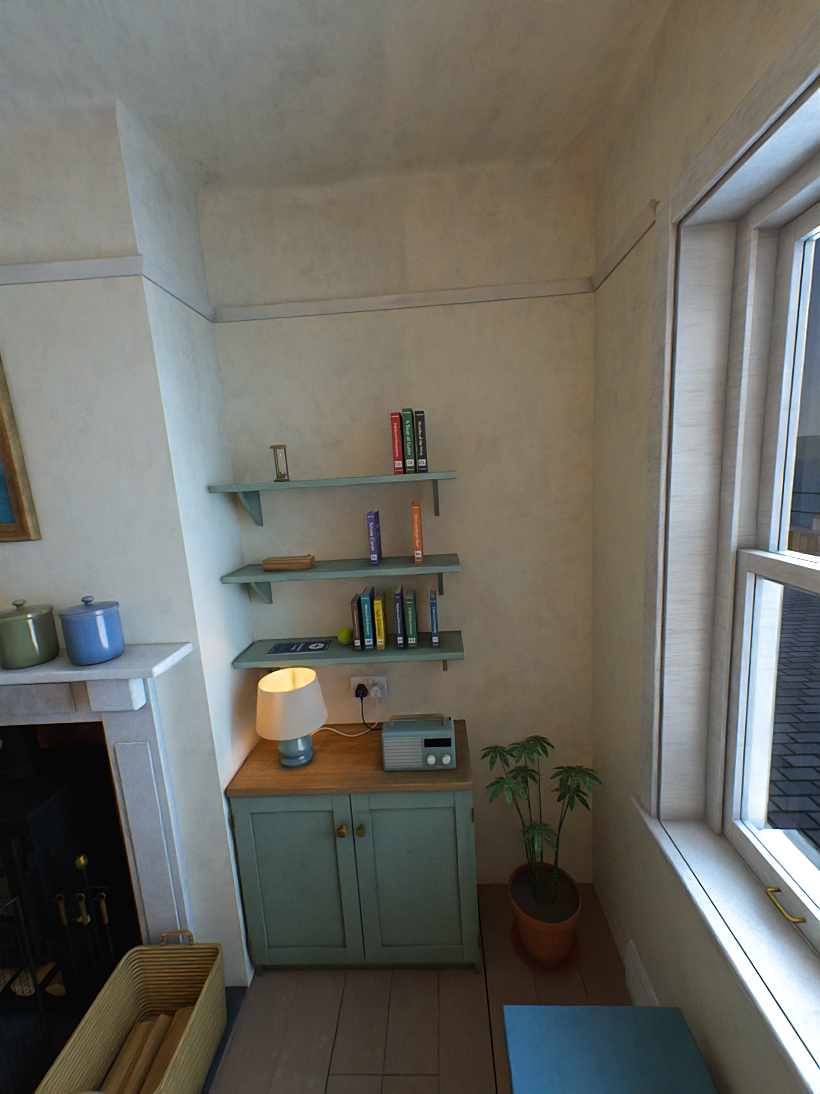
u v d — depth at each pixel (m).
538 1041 1.106
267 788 1.539
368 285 1.617
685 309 1.072
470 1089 1.371
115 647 1.330
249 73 1.136
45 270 1.258
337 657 1.624
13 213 1.254
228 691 1.627
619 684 1.550
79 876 1.656
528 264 1.584
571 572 1.767
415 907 1.618
